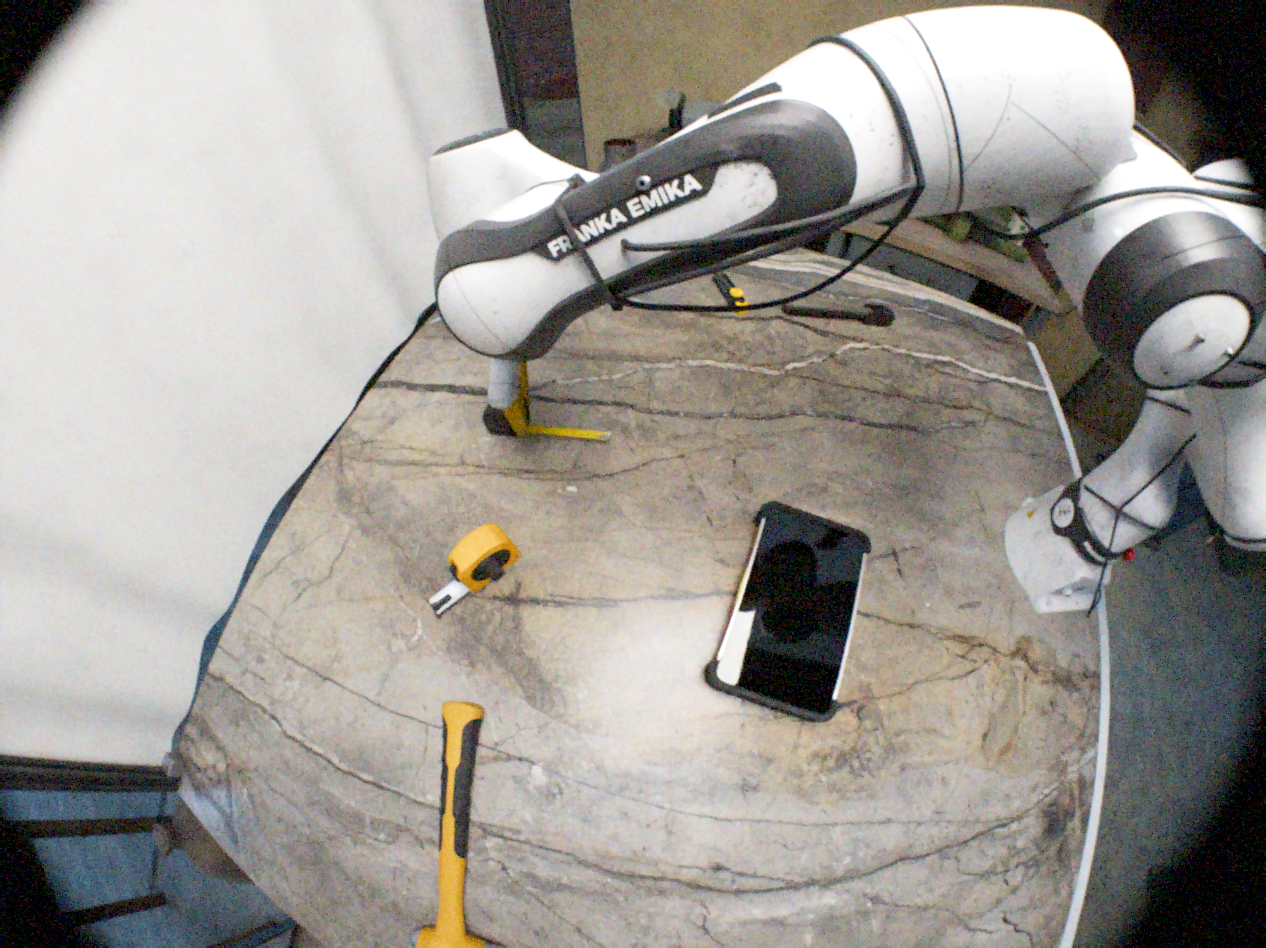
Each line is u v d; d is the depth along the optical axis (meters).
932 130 0.103
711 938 0.242
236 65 0.215
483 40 0.542
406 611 0.444
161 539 0.337
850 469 0.500
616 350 0.638
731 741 0.353
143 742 0.282
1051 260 0.142
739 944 0.234
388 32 0.363
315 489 0.544
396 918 0.253
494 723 0.377
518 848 0.307
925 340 0.626
